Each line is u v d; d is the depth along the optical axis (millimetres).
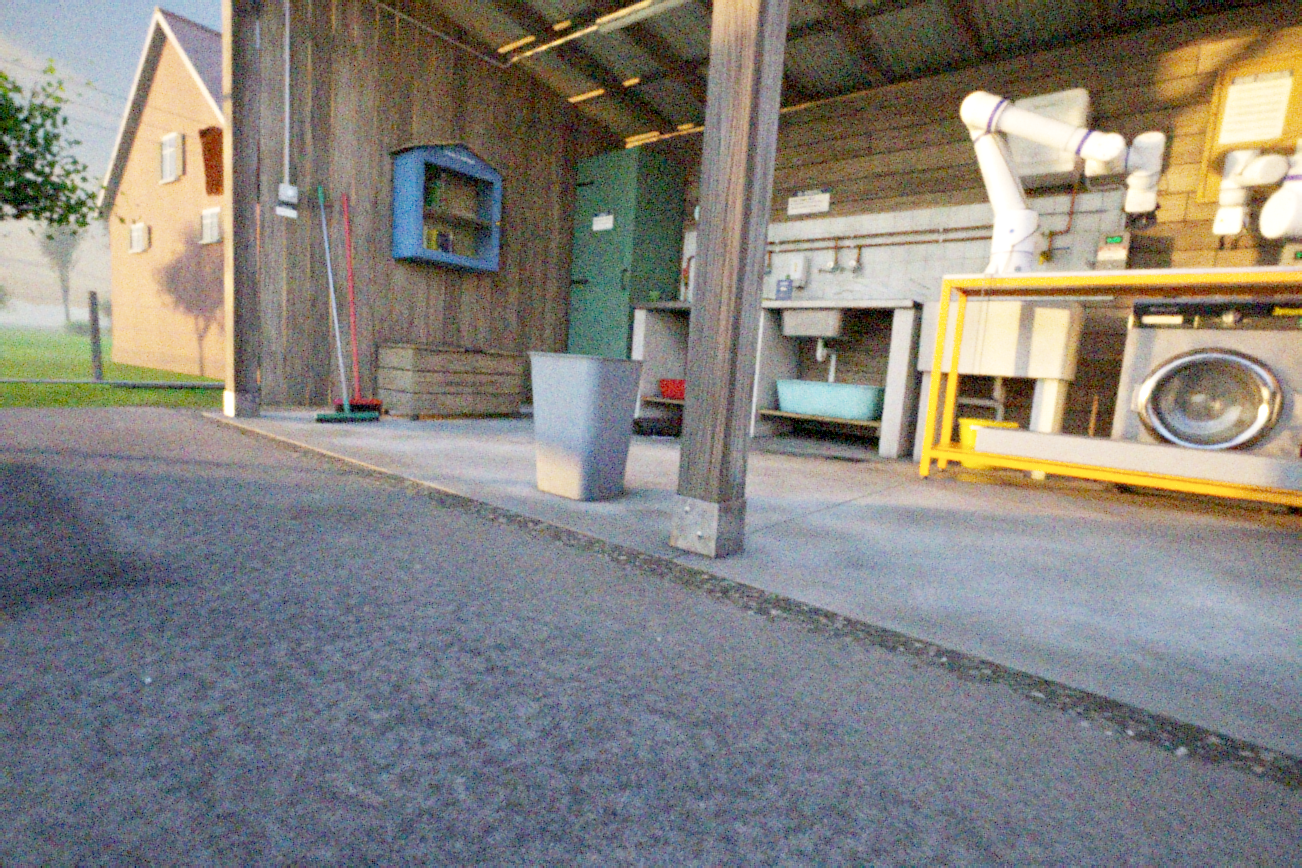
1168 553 1766
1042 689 918
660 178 4761
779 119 4501
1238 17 2983
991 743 769
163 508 1537
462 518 1637
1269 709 894
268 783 613
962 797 664
